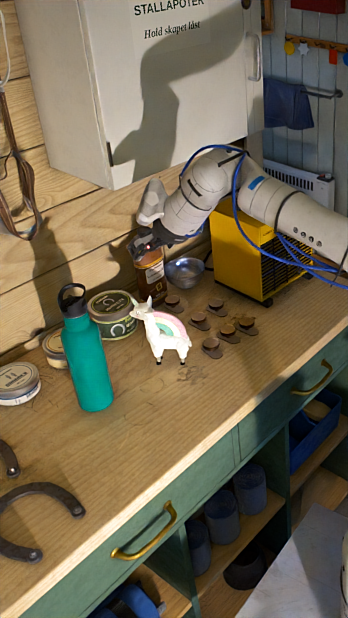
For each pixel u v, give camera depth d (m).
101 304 1.448
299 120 2.922
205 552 1.444
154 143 1.251
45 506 1.056
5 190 1.238
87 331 1.159
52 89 1.177
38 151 1.272
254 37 1.362
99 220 1.463
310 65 2.853
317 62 2.825
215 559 1.501
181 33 1.217
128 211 1.530
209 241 1.827
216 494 1.540
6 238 1.273
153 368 1.373
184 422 1.239
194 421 1.242
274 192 0.912
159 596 1.414
